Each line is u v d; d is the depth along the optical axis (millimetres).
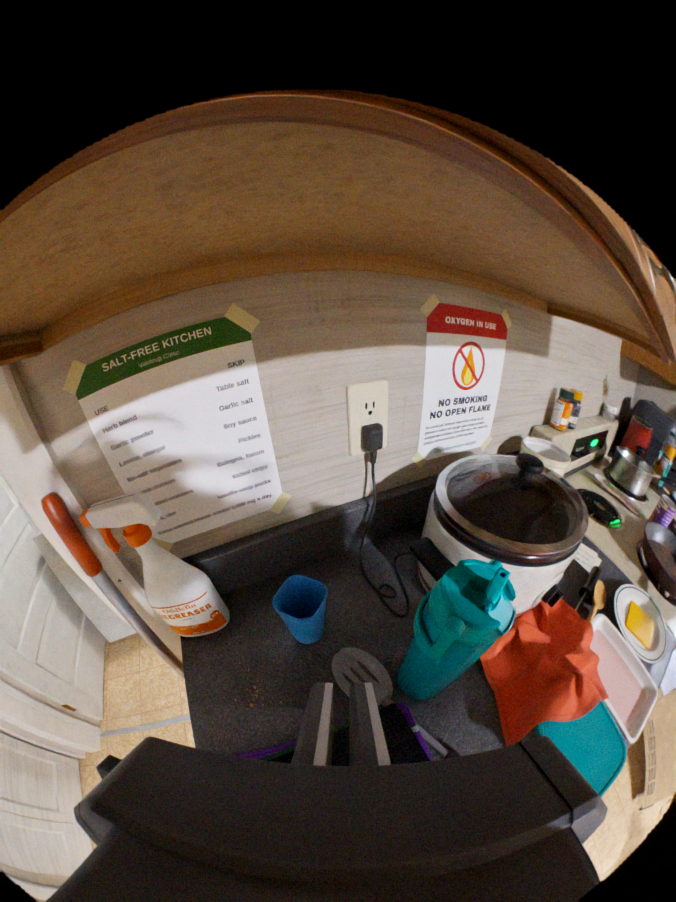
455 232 119
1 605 690
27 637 787
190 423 302
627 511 492
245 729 317
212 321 235
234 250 168
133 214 56
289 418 346
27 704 646
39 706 702
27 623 818
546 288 204
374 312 281
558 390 483
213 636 428
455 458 507
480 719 280
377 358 326
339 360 314
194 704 345
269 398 319
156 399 267
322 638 407
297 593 397
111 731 1016
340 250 209
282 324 263
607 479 608
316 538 480
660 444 524
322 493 448
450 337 329
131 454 294
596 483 600
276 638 416
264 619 443
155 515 283
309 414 352
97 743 941
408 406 393
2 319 74
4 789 323
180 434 305
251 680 369
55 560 1030
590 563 409
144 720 1077
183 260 158
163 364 245
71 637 1106
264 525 448
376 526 519
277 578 503
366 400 358
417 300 280
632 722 172
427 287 268
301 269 218
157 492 341
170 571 332
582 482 610
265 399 318
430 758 252
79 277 98
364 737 64
